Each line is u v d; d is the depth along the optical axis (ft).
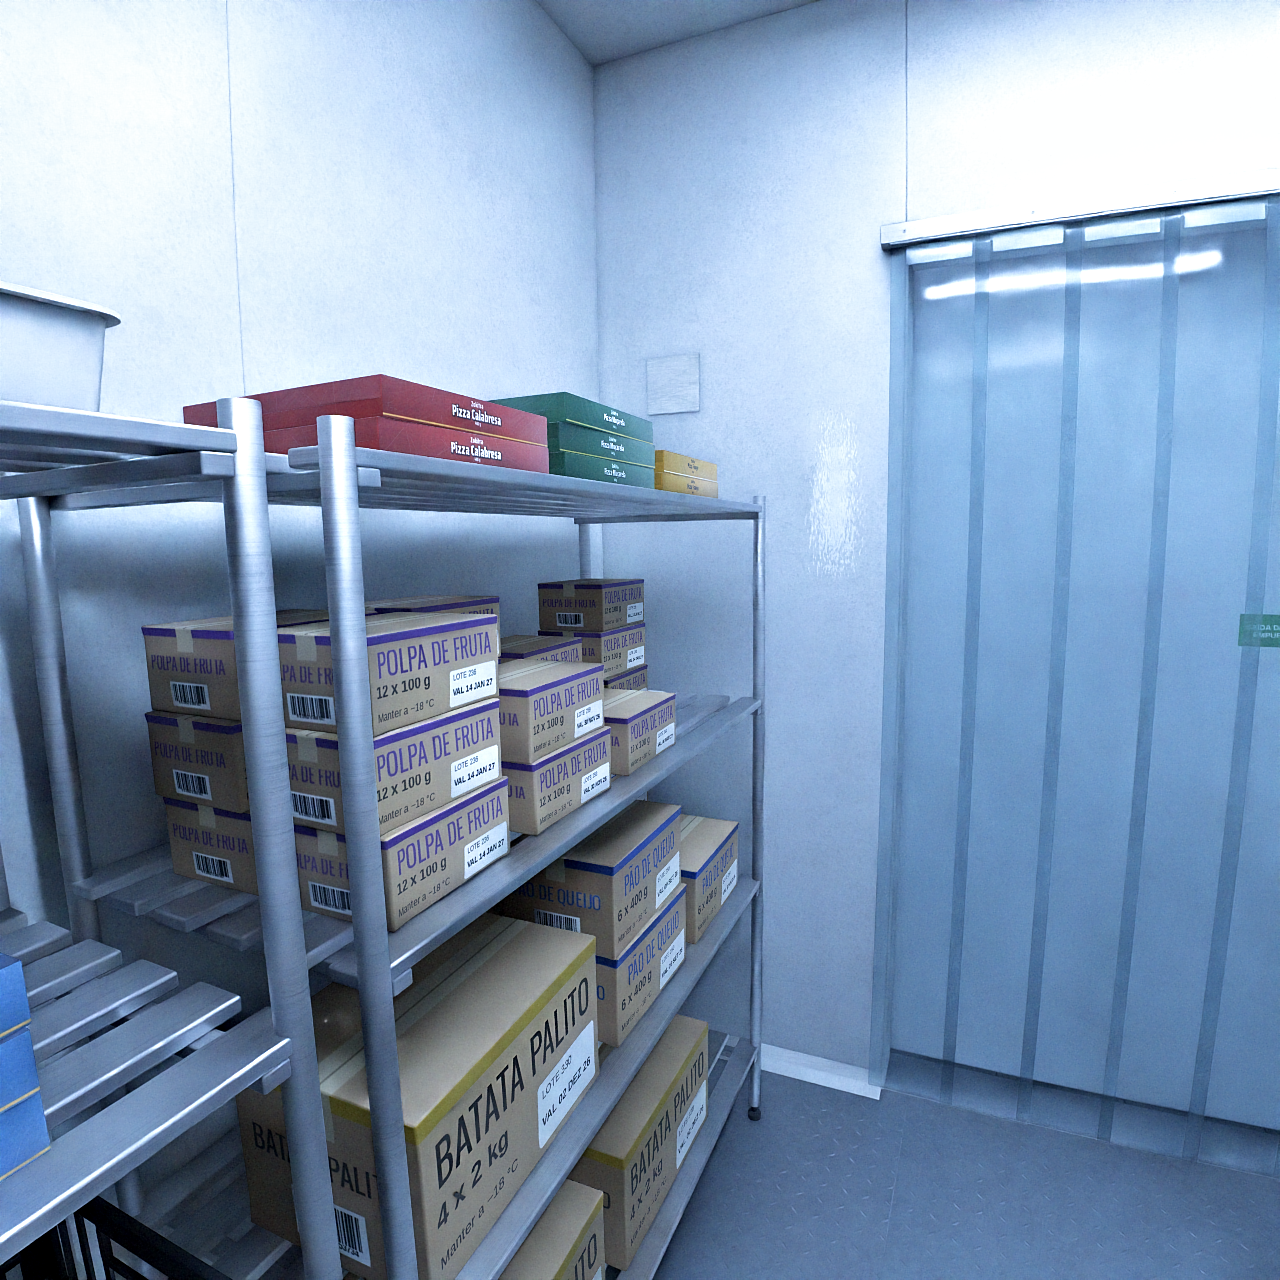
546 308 5.616
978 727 5.945
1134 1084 5.770
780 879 6.318
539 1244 3.335
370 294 4.006
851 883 6.068
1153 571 5.315
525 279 5.345
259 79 3.302
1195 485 5.142
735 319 5.883
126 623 2.908
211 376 3.190
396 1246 2.073
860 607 5.770
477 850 2.577
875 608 5.724
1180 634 5.293
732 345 5.919
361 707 1.881
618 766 3.687
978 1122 5.750
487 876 2.583
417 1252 2.377
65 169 2.602
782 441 5.855
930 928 6.295
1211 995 5.474
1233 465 5.033
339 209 3.778
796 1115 5.901
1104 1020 5.810
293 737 2.210
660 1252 4.040
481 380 4.934
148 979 1.952
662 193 5.992
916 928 6.344
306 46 3.521
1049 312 5.376
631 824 4.115
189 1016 1.794
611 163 6.136
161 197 2.936
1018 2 4.810
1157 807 5.486
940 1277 4.480
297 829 2.290
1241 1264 4.412
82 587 2.750
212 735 2.370
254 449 1.566
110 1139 1.397
